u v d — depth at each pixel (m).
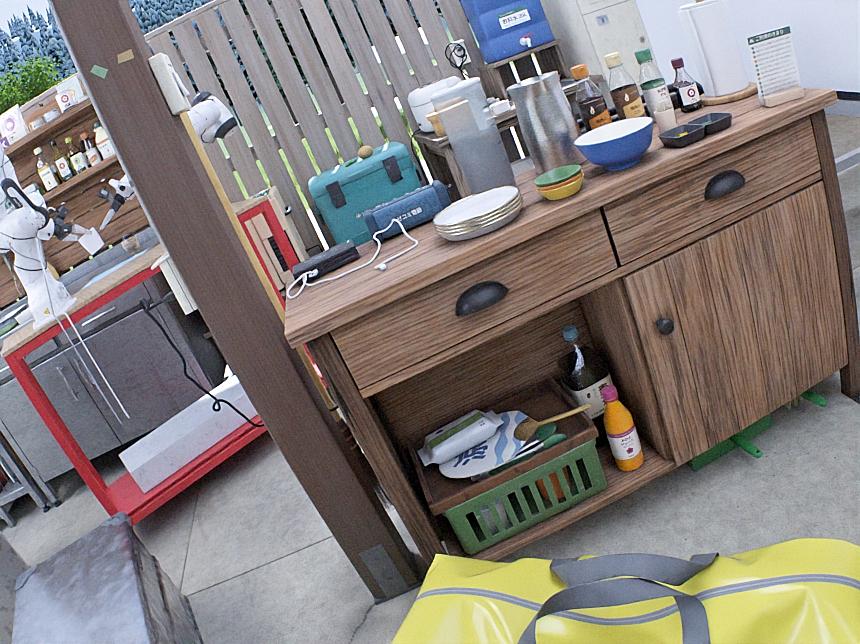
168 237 1.189
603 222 1.205
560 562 1.062
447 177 3.432
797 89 1.189
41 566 1.612
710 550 1.293
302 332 1.107
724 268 1.269
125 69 1.073
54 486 3.099
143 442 2.432
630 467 1.433
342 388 1.184
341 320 1.114
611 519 1.510
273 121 3.162
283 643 1.538
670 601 0.899
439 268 1.120
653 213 1.198
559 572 0.988
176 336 2.720
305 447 1.383
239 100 3.092
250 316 1.271
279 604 1.684
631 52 2.959
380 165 2.899
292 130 3.196
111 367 2.700
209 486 2.455
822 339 1.388
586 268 1.206
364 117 3.247
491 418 1.518
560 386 1.524
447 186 1.397
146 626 1.220
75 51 1.040
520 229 1.126
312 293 1.257
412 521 1.306
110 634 1.228
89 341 2.643
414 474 1.602
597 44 2.917
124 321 2.651
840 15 1.179
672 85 1.471
